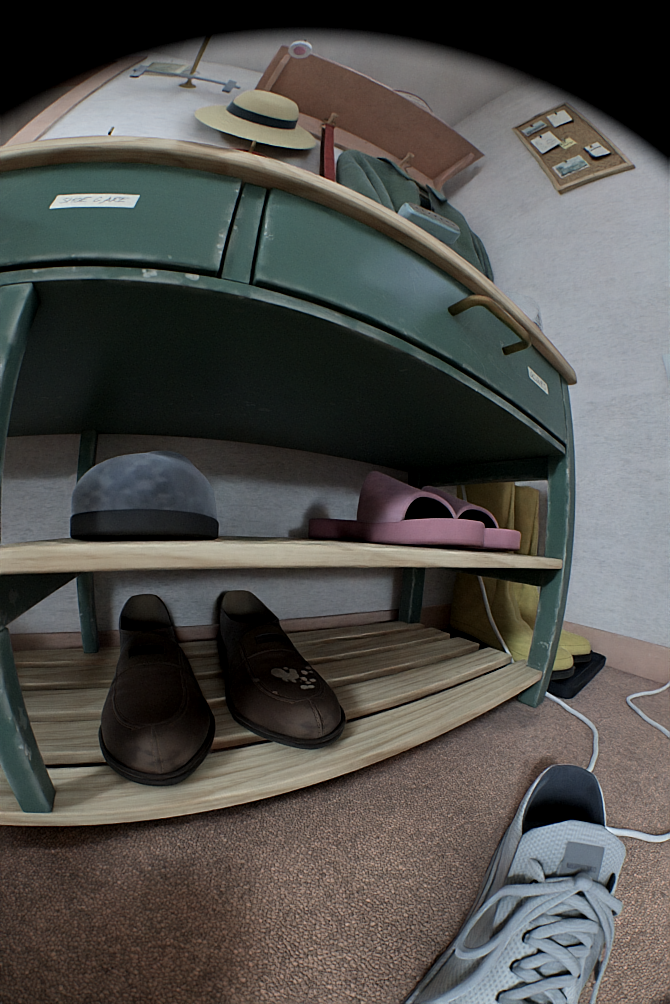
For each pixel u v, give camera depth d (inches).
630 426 15.50
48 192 2.03
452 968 2.63
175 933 4.10
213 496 8.35
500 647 20.39
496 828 7.24
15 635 13.84
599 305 13.87
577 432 20.03
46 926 3.05
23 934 2.53
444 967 2.84
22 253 2.54
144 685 8.85
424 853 6.80
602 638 19.32
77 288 3.74
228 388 9.99
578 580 21.71
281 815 8.52
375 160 13.93
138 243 3.63
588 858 2.94
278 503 20.28
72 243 2.99
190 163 3.10
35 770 4.76
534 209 13.51
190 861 6.35
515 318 8.65
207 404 11.40
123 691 8.48
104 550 4.96
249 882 5.94
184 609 18.70
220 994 2.77
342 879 6.14
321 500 21.59
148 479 5.75
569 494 12.54
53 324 4.64
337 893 5.70
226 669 13.11
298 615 22.23
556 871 3.12
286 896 5.59
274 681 10.33
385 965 3.56
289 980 3.28
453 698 12.08
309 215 4.90
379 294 6.22
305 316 5.85
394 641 19.57
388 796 9.37
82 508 5.70
